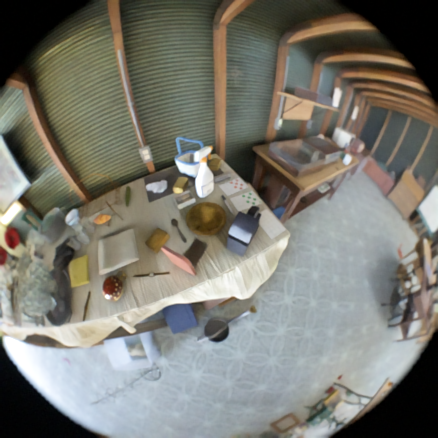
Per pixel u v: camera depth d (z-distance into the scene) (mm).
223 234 660
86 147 669
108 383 541
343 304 1048
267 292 1266
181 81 668
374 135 1994
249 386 688
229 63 656
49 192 656
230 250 606
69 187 761
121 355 822
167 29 329
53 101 300
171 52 479
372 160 2196
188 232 670
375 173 2194
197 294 597
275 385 655
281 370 757
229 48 554
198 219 706
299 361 781
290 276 1343
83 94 415
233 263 577
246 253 602
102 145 734
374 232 1553
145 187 870
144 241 641
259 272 588
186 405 541
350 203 1948
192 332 1057
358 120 1732
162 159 1068
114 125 688
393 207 1891
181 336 1029
